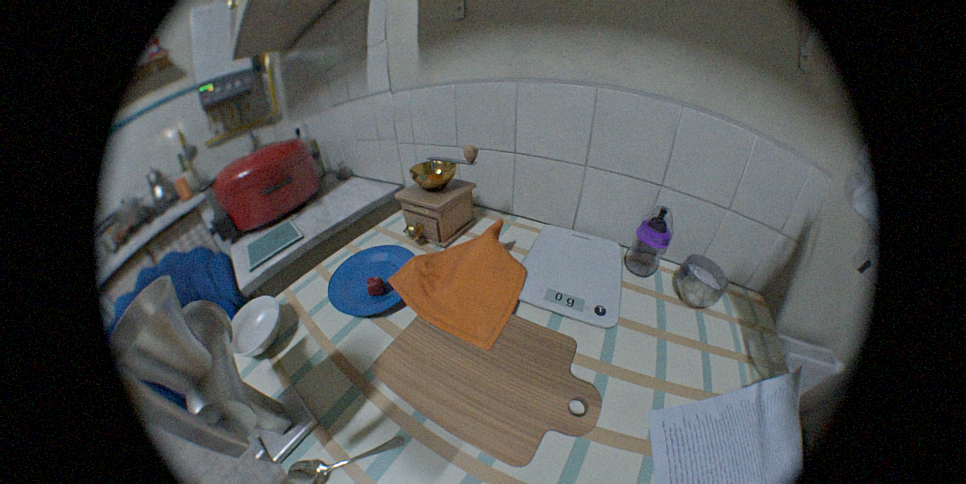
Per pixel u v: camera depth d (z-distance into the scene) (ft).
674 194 1.058
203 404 0.169
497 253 1.080
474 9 1.003
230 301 1.977
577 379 0.698
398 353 0.795
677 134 0.887
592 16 0.767
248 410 0.277
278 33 1.378
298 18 1.280
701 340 0.769
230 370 0.316
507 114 1.347
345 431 0.544
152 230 1.097
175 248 1.628
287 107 2.887
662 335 0.842
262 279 1.171
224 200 1.258
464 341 0.853
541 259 1.249
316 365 0.741
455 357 0.794
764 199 0.700
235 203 1.315
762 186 0.682
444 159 1.279
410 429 0.592
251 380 0.588
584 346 0.858
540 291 1.057
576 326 0.946
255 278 1.117
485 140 1.534
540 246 1.347
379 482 0.418
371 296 1.065
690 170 0.936
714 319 0.846
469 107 1.443
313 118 2.560
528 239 1.506
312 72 2.035
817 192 0.407
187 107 1.633
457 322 0.924
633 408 0.603
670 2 0.504
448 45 1.233
